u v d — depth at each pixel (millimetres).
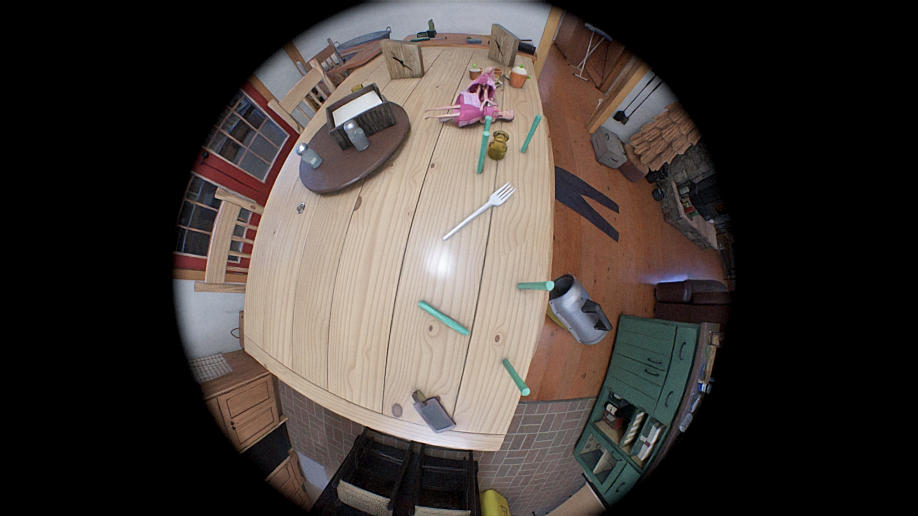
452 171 385
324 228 376
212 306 630
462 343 343
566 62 1529
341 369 337
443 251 364
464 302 352
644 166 1000
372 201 380
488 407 325
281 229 381
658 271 1092
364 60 460
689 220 876
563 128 1269
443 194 378
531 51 536
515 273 357
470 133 400
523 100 422
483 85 375
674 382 397
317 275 363
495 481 905
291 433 951
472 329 348
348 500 349
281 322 350
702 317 491
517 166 386
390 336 347
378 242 369
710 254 1090
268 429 694
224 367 539
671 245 1119
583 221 1151
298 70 686
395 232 370
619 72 944
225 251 331
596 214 1151
